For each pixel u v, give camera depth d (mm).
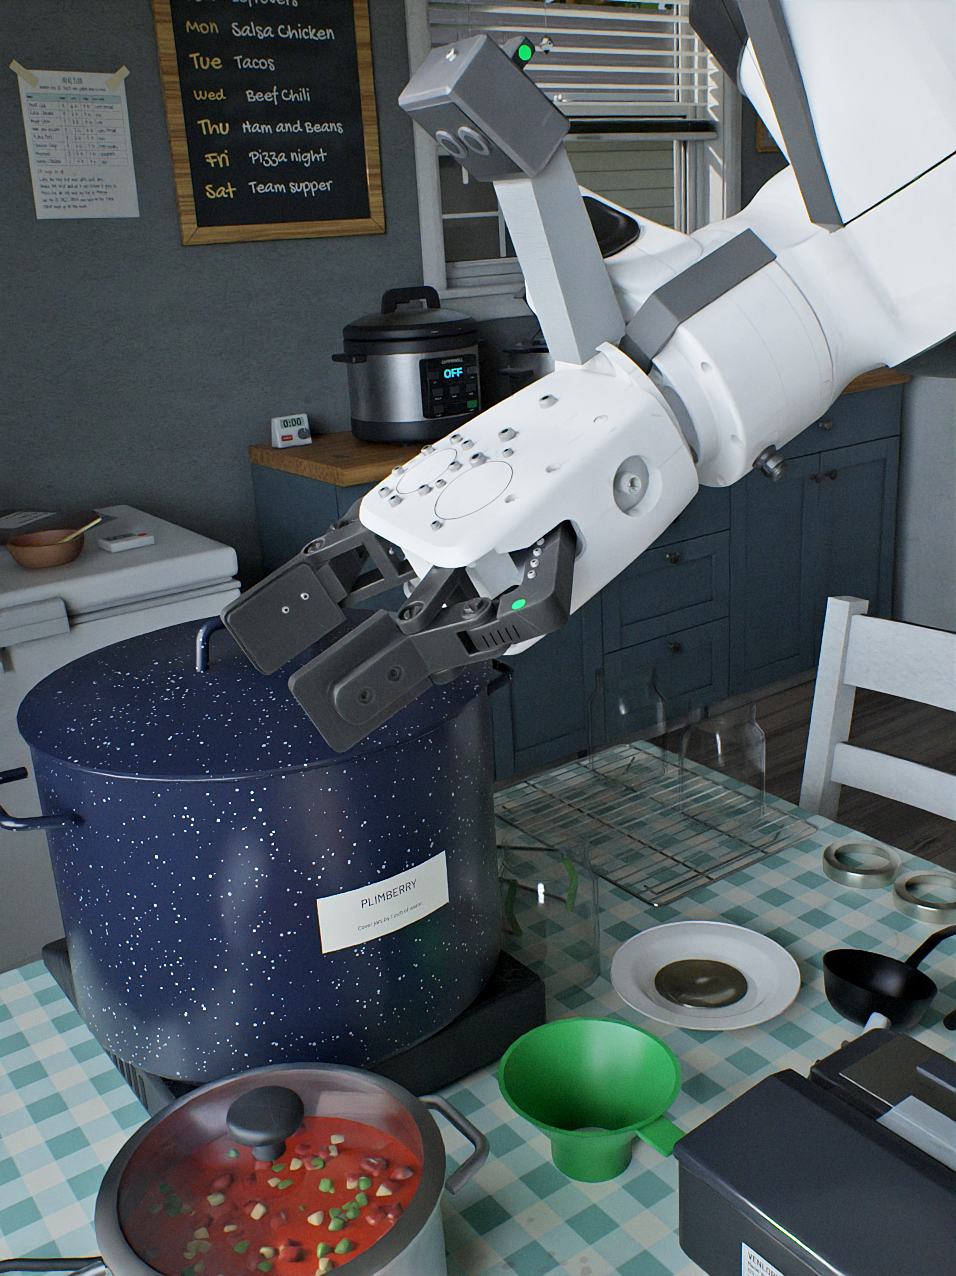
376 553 479
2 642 1977
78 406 2648
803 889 1181
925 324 411
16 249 2505
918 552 3815
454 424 2734
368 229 2926
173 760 773
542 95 401
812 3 371
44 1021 1049
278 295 2853
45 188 2509
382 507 464
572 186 423
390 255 2997
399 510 452
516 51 415
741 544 3307
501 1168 855
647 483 442
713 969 1056
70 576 2077
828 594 3569
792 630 3524
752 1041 970
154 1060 850
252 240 2767
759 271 445
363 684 398
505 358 3262
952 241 384
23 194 2489
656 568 3143
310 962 812
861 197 396
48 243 2537
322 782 778
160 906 801
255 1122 651
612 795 1361
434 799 836
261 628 473
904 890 1140
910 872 1169
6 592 2005
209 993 815
